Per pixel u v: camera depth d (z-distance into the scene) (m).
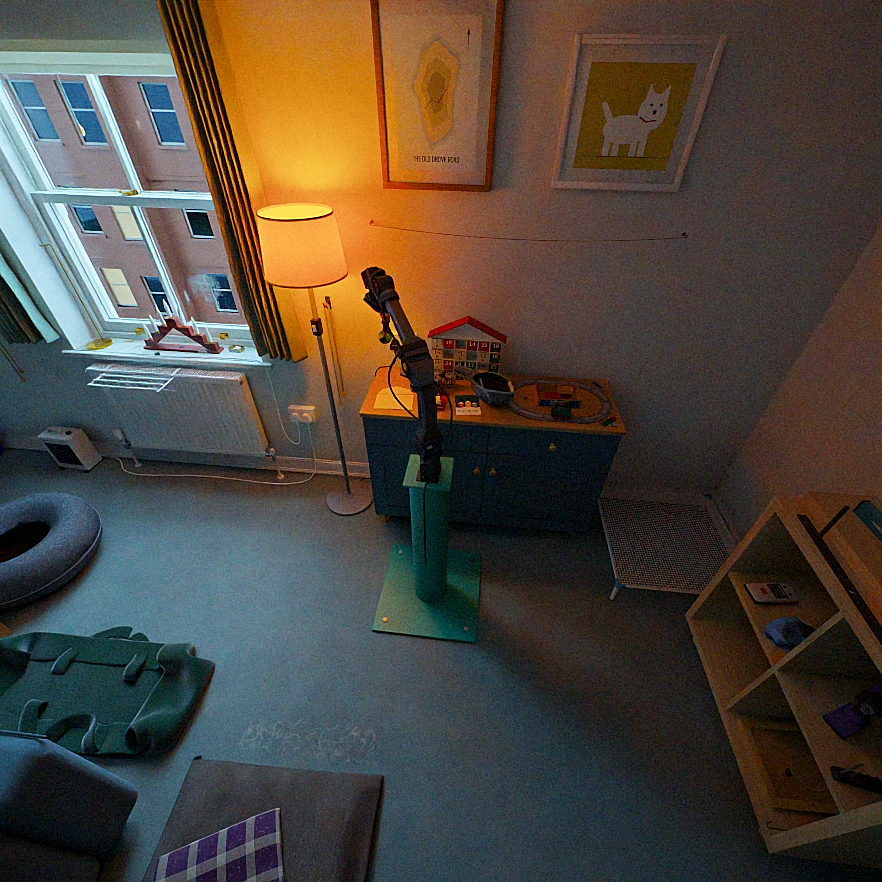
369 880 1.268
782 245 1.579
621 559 2.004
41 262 2.021
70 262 2.091
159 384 2.087
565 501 2.005
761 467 2.028
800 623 1.356
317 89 1.424
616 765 1.493
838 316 1.654
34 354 2.266
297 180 1.605
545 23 1.269
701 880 1.277
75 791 1.114
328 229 1.471
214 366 2.197
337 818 1.317
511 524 2.141
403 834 1.347
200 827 1.299
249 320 1.921
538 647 1.806
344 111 1.455
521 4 1.248
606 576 2.076
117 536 2.219
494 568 2.102
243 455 2.474
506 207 1.592
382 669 1.729
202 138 1.454
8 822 0.960
